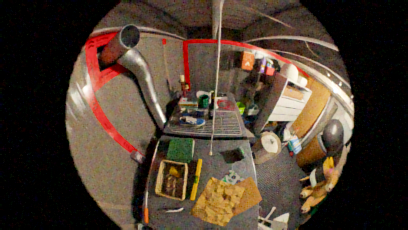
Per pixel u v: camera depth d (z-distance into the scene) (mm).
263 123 1434
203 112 693
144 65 289
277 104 1058
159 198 225
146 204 157
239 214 179
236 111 770
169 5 168
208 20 568
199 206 228
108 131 179
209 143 520
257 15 264
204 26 787
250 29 545
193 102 753
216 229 114
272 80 1107
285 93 917
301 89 1027
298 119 1571
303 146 1197
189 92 1015
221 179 349
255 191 271
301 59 502
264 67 993
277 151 942
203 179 348
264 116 1413
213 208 221
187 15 400
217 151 479
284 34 188
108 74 145
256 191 269
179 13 331
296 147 1050
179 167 384
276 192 668
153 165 368
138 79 339
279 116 1233
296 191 466
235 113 731
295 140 1146
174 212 180
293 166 935
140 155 362
